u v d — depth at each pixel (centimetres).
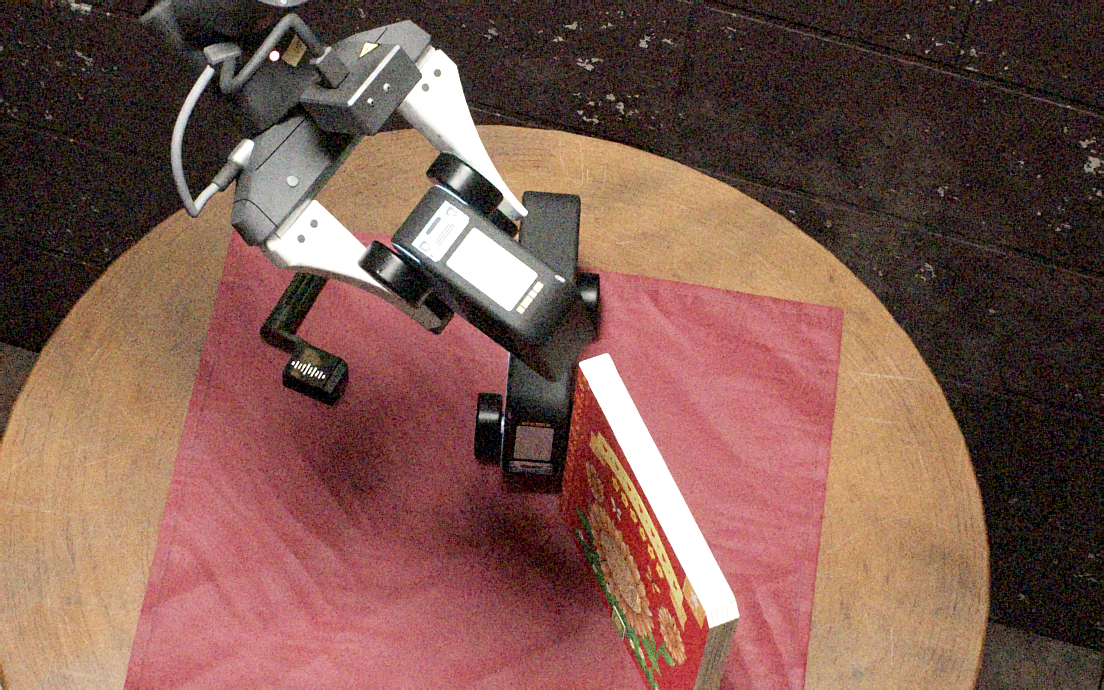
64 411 169.7
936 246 223.5
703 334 175.6
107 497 166.8
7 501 166.1
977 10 198.4
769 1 204.3
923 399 174.2
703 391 173.4
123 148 245.2
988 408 240.8
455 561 166.0
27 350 281.4
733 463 170.8
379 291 138.6
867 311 177.4
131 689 160.1
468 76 222.4
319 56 129.9
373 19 219.6
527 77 220.3
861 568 167.5
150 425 169.6
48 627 161.9
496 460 169.8
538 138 183.0
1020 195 214.8
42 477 167.2
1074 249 218.5
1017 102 205.6
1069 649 270.9
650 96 217.9
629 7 209.5
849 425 172.8
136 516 166.2
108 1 134.5
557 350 135.6
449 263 129.7
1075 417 238.1
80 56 235.1
